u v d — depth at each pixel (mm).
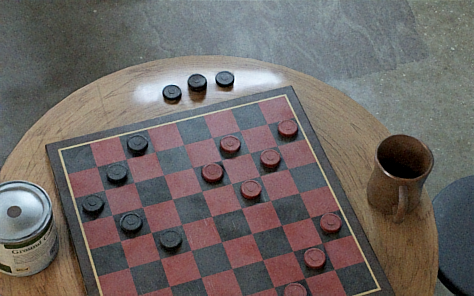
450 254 1670
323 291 1293
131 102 1500
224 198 1378
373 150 1461
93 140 1433
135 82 1526
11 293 1292
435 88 2497
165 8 2637
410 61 2551
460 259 1665
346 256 1327
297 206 1375
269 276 1304
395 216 1339
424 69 2536
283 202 1378
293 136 1451
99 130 1465
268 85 1532
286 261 1319
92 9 2624
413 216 1391
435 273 1335
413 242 1364
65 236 1349
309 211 1370
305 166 1418
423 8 2674
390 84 2499
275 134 1452
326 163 1423
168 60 1557
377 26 2625
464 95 2486
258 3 2662
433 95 2482
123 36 2567
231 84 1526
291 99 1495
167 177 1397
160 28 2590
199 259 1316
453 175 2329
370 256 1329
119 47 2543
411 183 1321
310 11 2651
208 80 1534
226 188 1389
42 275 1310
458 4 2689
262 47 2562
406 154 1386
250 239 1338
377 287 1300
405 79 2512
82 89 1513
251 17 2628
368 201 1404
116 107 1493
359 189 1416
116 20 2602
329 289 1295
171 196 1377
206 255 1320
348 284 1301
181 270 1304
